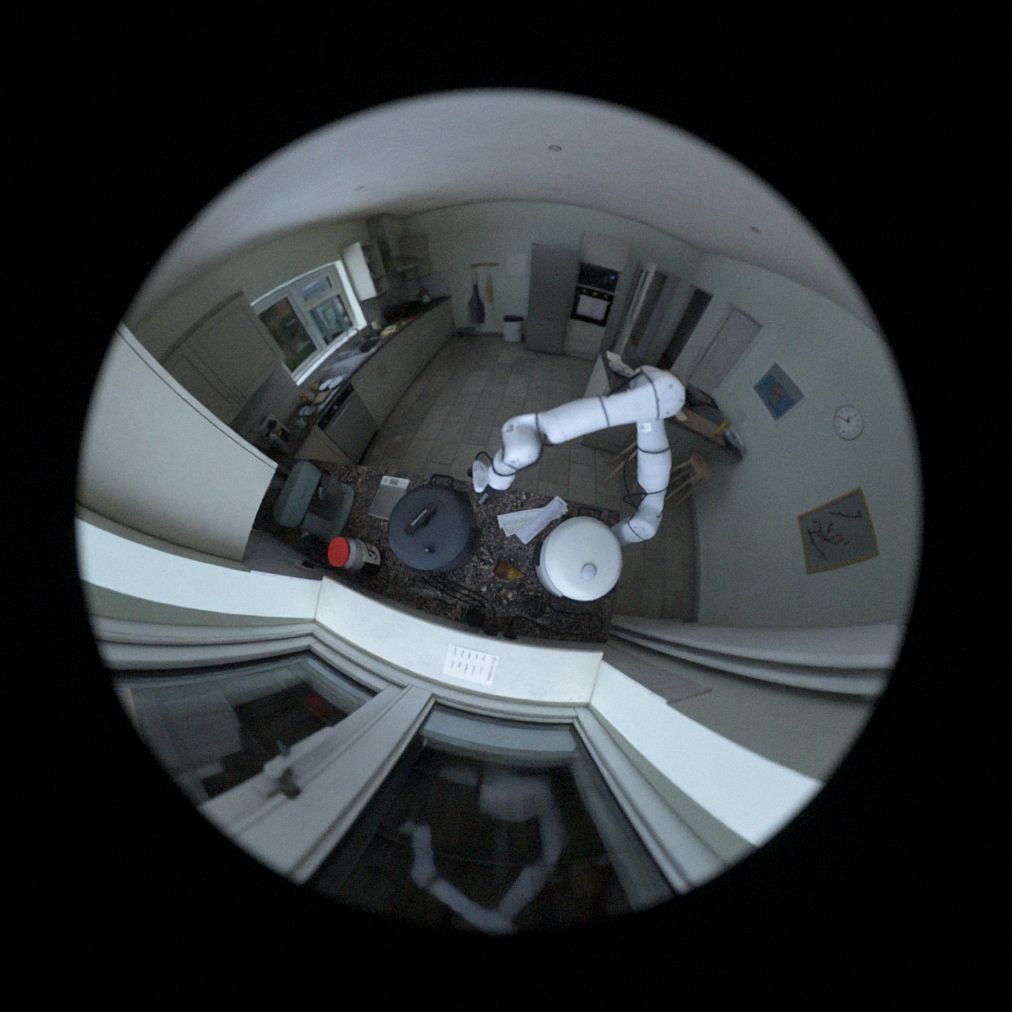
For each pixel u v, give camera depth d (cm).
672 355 310.3
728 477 127.1
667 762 10.3
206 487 16.8
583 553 59.3
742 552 101.2
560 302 194.0
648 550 170.5
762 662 14.2
